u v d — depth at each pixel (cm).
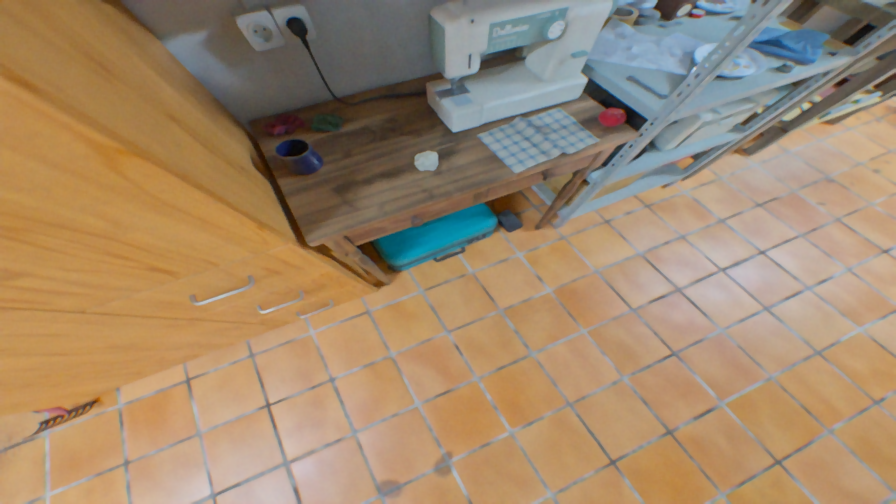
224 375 118.7
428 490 101.3
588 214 151.7
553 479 102.2
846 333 123.3
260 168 71.9
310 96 82.9
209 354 122.4
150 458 106.3
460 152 74.1
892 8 81.0
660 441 106.9
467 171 71.2
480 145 75.1
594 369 118.1
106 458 106.5
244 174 58.2
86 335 63.0
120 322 63.4
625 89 78.5
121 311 59.3
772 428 108.3
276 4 60.1
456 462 104.7
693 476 102.2
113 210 35.9
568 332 124.8
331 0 64.1
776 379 115.7
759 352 120.3
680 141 107.2
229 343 112.9
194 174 39.3
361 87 86.4
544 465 104.1
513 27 57.2
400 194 68.3
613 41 88.6
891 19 80.9
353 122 79.5
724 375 116.6
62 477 104.1
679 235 145.6
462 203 79.4
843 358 118.9
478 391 115.0
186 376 118.8
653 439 107.3
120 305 57.0
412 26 75.8
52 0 32.7
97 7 41.8
